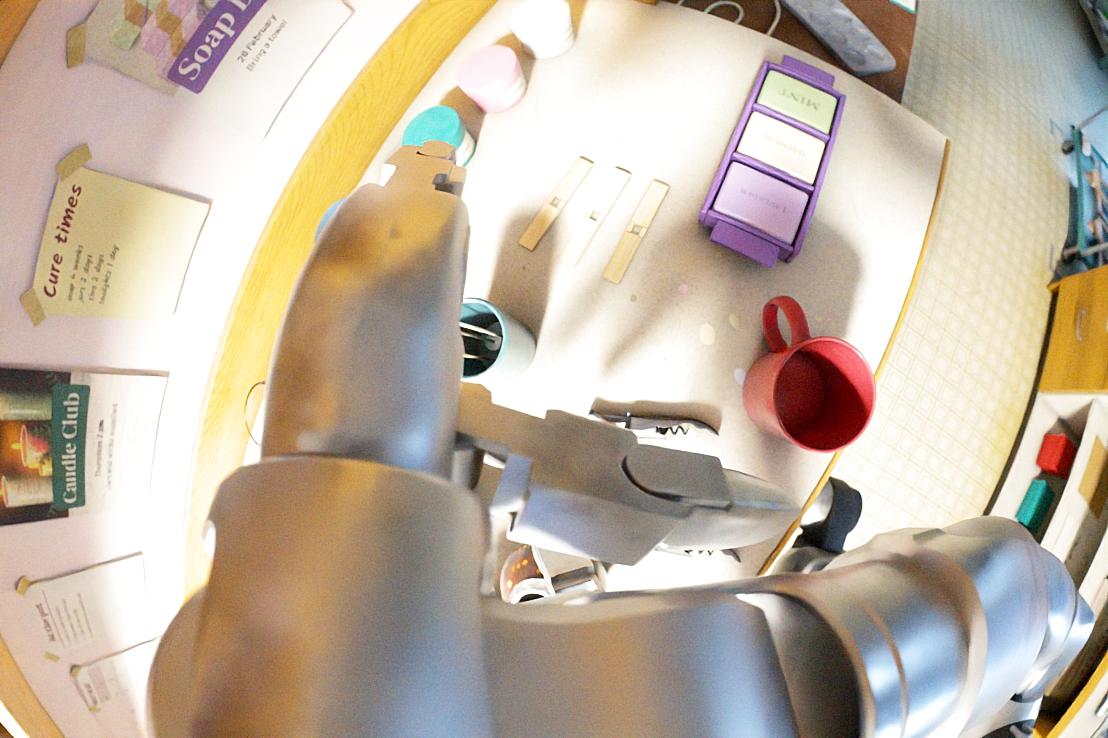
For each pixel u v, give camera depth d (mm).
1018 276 971
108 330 226
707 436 354
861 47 451
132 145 174
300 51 267
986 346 1011
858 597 59
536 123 395
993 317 1004
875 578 66
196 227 280
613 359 372
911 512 1058
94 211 166
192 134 225
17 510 124
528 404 386
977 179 1010
